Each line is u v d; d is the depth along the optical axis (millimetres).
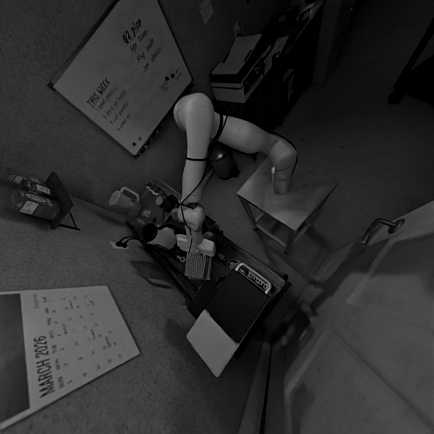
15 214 642
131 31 971
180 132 1566
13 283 416
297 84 2004
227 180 2112
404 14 1832
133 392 375
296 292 1401
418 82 1369
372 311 395
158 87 1223
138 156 1395
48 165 1021
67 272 555
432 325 260
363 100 1706
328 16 1500
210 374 563
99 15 864
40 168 1002
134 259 947
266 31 1501
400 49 1719
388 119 1545
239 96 1362
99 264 703
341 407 301
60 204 737
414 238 455
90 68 929
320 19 1522
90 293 531
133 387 383
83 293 515
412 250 411
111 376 375
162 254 1091
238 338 491
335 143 1681
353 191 1471
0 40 708
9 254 478
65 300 458
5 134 844
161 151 1526
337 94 1855
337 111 1787
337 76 1932
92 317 464
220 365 487
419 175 1312
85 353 377
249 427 465
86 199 1276
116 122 1148
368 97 1694
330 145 1696
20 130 872
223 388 546
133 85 1110
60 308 431
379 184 1405
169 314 708
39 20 749
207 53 1367
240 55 1292
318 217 1521
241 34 1447
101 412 313
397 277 396
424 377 213
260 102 1519
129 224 1475
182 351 573
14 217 624
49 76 849
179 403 417
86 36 858
